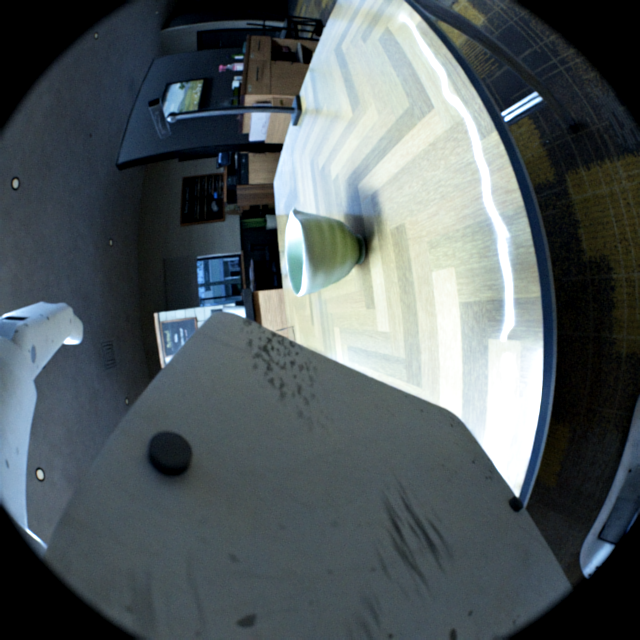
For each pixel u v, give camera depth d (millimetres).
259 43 1222
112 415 2395
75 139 1386
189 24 2219
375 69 177
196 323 1664
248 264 4564
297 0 2149
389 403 55
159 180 3959
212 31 2632
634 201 226
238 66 1553
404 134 174
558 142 405
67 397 1557
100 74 1223
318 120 357
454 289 161
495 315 129
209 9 2267
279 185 772
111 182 2569
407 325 222
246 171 2736
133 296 3689
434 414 62
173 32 2227
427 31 96
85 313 2144
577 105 264
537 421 99
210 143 1660
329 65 270
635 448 129
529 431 102
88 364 2089
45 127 803
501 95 517
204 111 393
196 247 4266
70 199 1642
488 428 134
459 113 114
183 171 4105
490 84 531
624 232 291
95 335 2342
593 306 439
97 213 2324
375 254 261
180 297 4166
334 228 246
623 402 312
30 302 1155
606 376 388
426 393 202
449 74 104
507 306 119
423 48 110
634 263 278
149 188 3904
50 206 1306
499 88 506
